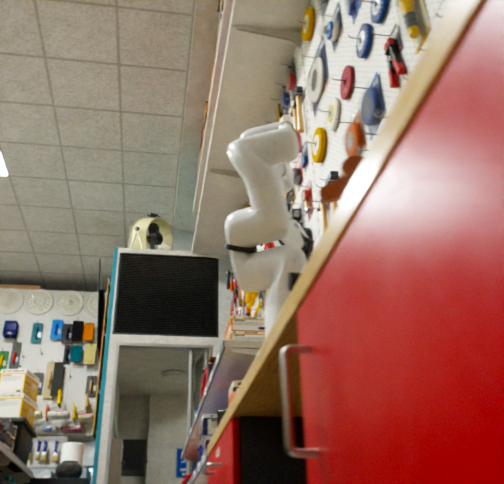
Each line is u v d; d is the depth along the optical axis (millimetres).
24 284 8842
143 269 5554
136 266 5225
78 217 7214
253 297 3964
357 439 588
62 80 5210
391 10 1828
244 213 1429
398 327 506
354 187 635
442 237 437
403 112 517
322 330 731
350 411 613
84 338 7975
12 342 7917
